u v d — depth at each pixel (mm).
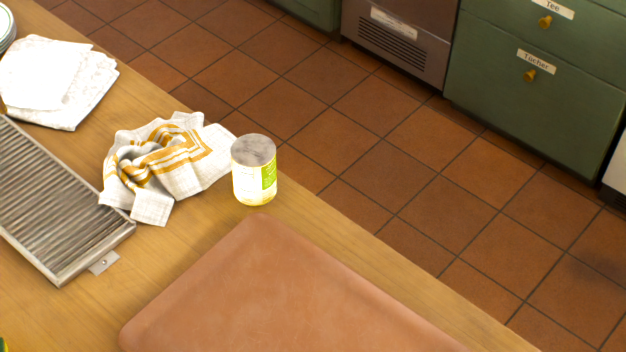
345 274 1259
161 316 1213
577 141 2447
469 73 2594
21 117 1476
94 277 1263
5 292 1242
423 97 2890
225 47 3058
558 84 2369
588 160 2460
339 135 2758
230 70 2971
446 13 2550
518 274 2387
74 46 1590
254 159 1298
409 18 2677
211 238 1316
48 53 1570
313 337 1193
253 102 2860
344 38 3074
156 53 3029
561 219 2528
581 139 2431
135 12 3192
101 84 1541
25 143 1423
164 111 1512
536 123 2519
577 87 2328
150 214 1336
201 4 3233
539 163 2685
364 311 1224
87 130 1476
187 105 2844
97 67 1561
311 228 1333
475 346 1192
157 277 1264
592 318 2291
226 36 3102
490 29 2426
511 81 2490
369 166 2665
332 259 1269
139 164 1350
